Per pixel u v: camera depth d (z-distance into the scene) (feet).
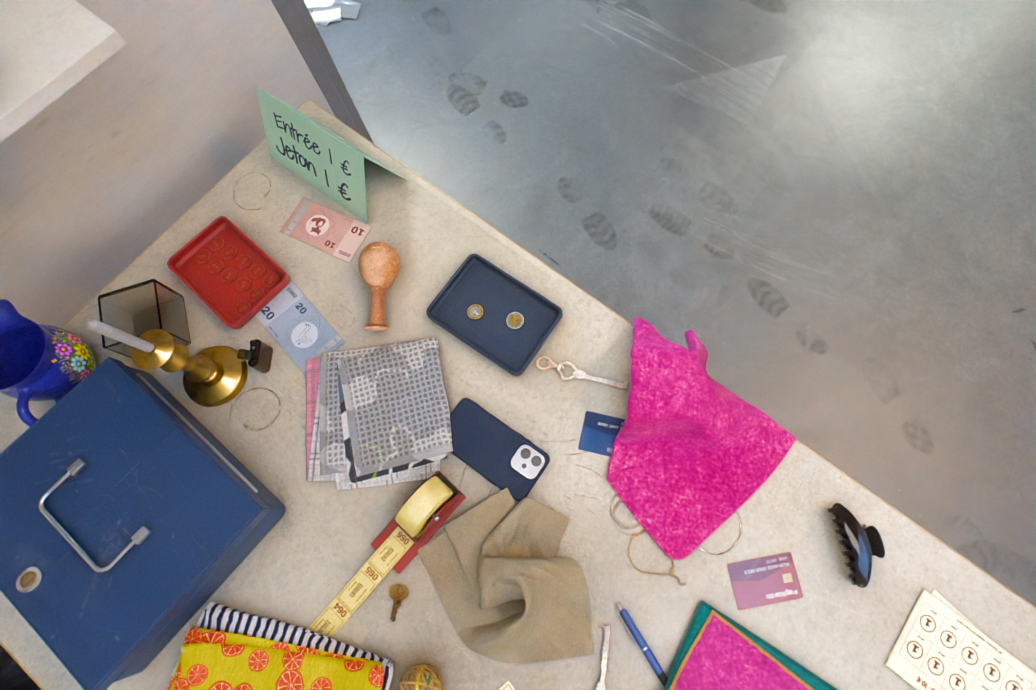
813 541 2.801
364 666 2.551
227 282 3.233
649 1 6.997
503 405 3.023
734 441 2.907
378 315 3.088
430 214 3.385
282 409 3.022
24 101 1.851
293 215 3.384
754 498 2.866
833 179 6.188
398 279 3.254
